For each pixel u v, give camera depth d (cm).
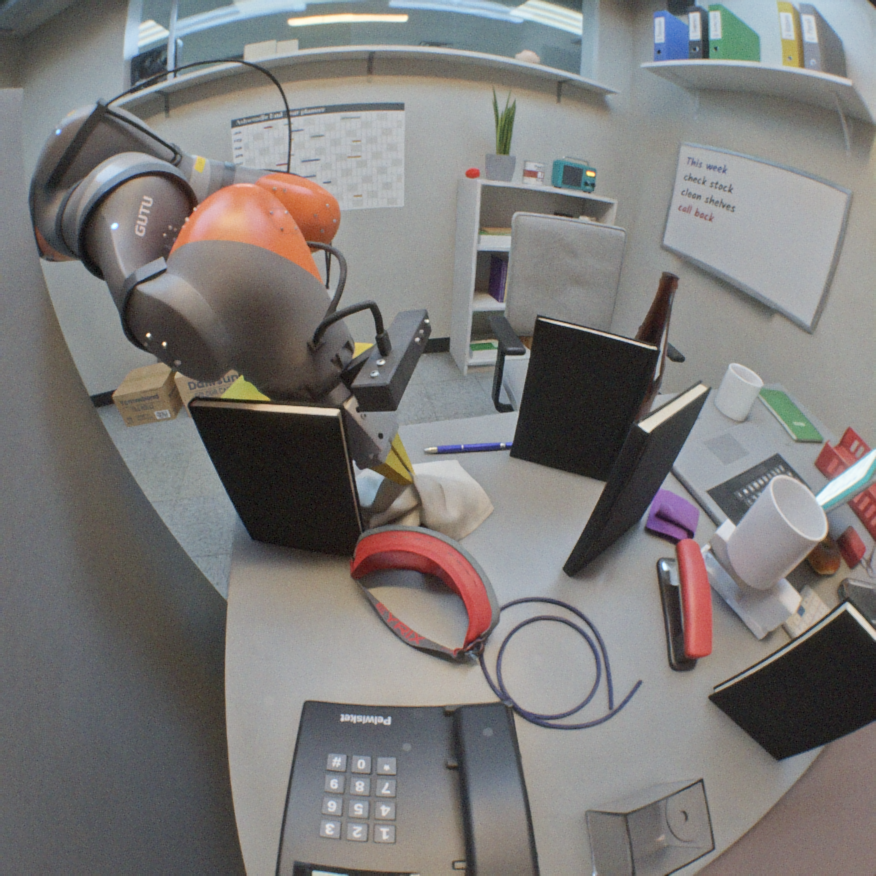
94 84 67.6
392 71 118.8
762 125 73.9
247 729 25.7
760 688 20.9
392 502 43.2
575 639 34.2
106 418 176.8
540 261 110.9
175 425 172.6
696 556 34.5
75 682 20.3
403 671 31.9
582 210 183.7
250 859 15.5
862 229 52.7
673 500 45.9
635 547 42.6
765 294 108.4
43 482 23.9
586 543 35.7
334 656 32.6
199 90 98.6
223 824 31.4
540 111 142.9
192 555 116.9
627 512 37.3
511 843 14.2
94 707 21.4
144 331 22.4
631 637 33.7
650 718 26.6
